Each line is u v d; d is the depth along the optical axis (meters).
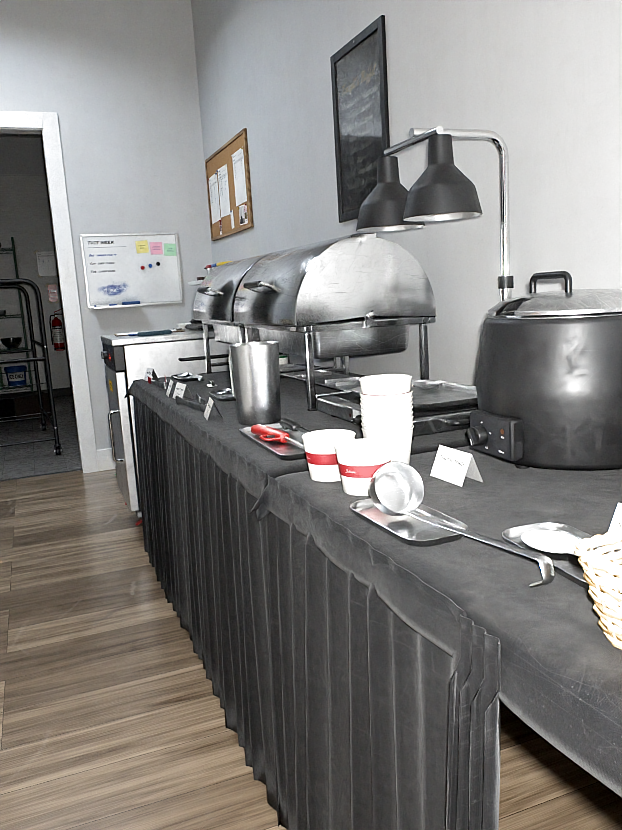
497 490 1.119
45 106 4.248
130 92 4.409
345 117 2.636
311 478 1.253
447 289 2.151
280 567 1.264
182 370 3.179
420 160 2.205
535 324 1.132
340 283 1.920
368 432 1.265
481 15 1.849
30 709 1.943
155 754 1.718
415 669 0.838
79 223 4.408
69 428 6.337
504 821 1.439
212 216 4.562
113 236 4.481
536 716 0.617
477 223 1.972
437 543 0.895
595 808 1.459
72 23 4.238
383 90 2.336
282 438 1.543
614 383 1.096
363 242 1.927
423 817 0.833
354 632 0.978
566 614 0.696
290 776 1.347
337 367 2.671
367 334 2.025
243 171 3.846
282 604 1.278
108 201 4.452
